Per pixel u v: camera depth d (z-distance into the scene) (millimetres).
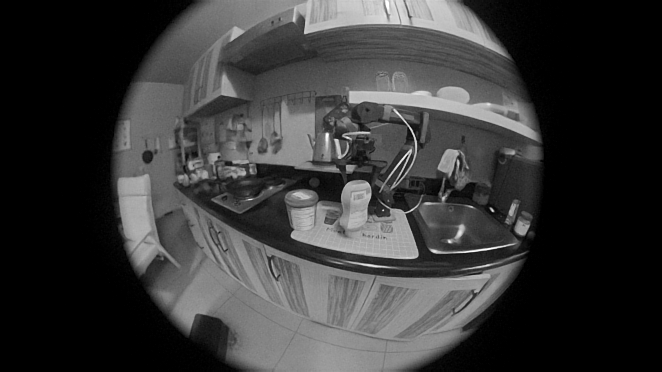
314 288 418
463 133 570
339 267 311
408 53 502
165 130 1339
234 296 677
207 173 899
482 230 378
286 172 989
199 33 575
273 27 413
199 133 1378
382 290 319
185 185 706
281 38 504
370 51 563
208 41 763
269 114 952
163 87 1048
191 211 722
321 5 369
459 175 594
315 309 480
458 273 207
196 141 1381
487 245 226
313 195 453
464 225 518
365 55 612
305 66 782
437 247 305
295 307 541
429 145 669
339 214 542
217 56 634
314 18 403
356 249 349
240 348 288
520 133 249
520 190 253
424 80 582
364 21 353
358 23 364
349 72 713
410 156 445
